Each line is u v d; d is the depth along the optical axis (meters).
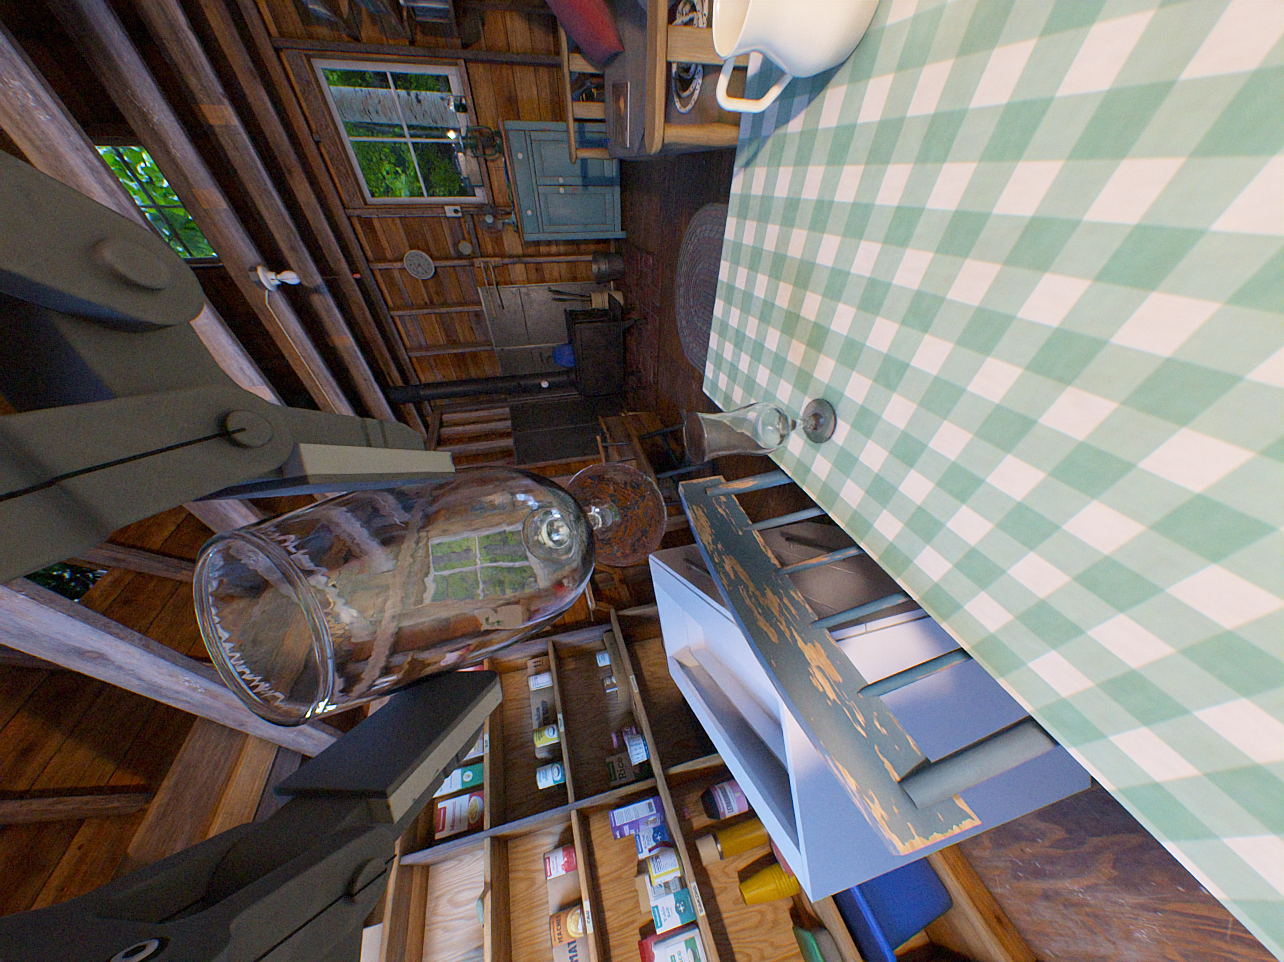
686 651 1.606
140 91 1.409
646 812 1.417
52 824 1.490
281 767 1.523
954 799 0.285
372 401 2.952
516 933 1.362
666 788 1.366
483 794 1.520
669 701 1.963
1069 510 0.226
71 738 1.644
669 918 1.180
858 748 0.314
